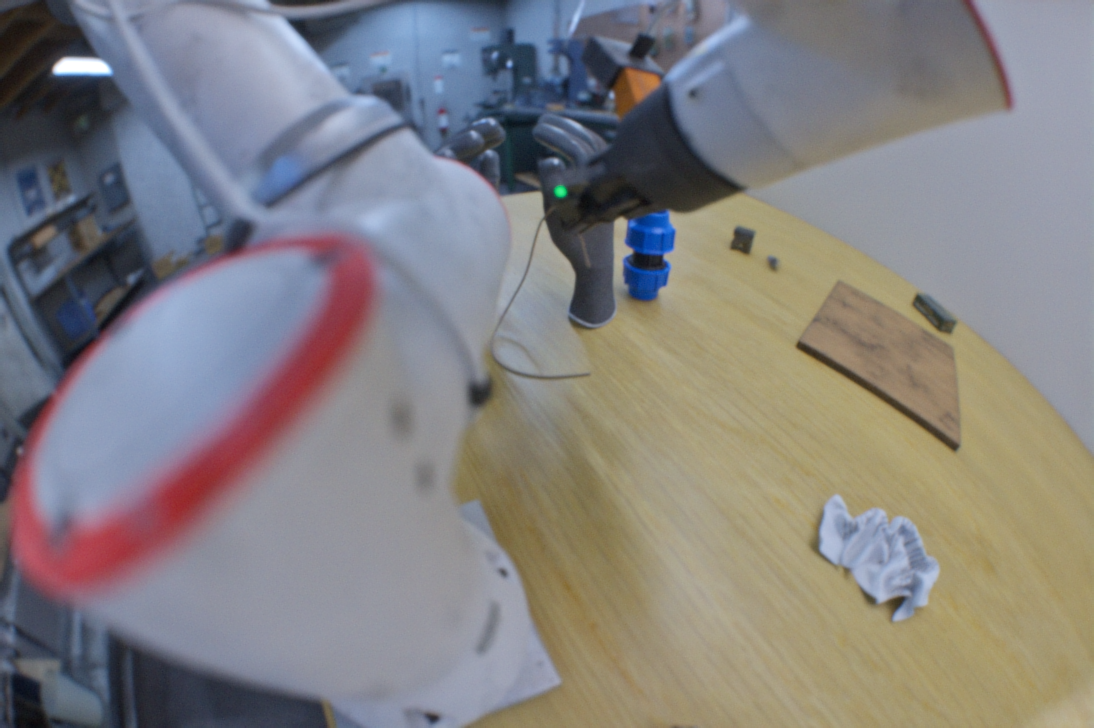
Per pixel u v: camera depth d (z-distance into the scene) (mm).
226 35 74
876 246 693
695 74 122
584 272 403
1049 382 333
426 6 2931
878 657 166
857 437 317
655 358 406
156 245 2953
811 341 416
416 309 111
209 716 499
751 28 90
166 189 2661
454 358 126
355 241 87
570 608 223
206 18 62
